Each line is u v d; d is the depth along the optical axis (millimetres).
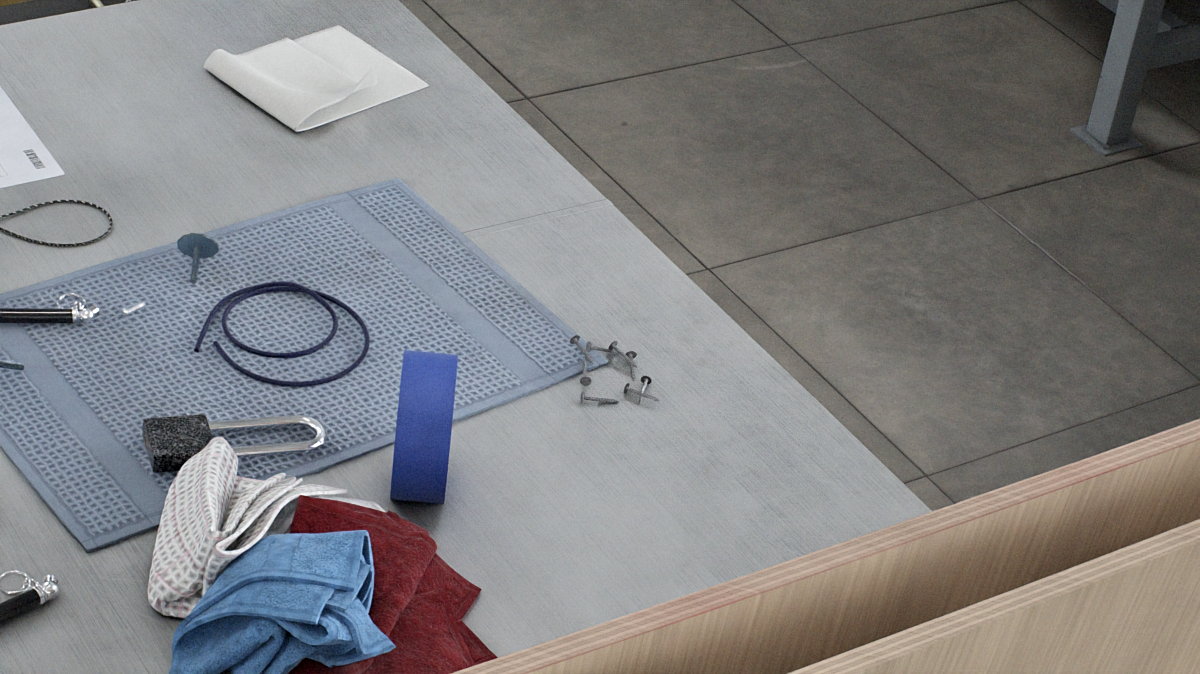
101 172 2254
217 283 2123
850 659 1101
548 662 1080
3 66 2392
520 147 2377
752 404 2075
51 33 2457
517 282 2179
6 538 1821
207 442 1910
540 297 2169
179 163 2282
